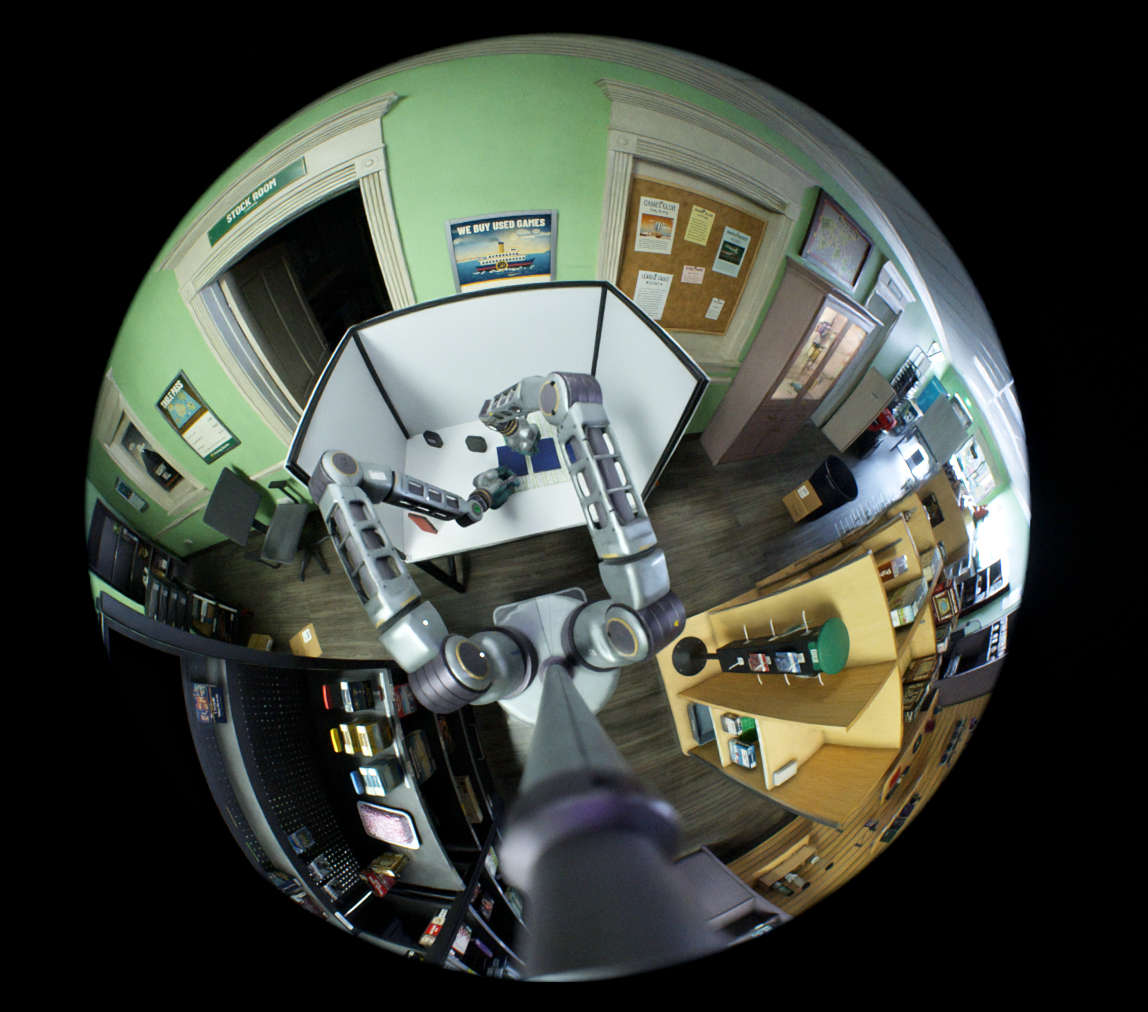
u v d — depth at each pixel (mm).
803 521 2093
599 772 66
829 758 455
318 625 1574
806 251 766
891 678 357
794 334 1125
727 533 2028
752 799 994
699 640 1535
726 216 754
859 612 564
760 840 700
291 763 371
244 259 826
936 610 411
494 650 527
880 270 623
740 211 707
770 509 2144
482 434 1384
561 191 646
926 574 481
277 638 1457
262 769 243
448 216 648
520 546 1954
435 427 1384
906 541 576
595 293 951
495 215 689
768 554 1942
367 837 368
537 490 1235
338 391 710
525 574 1862
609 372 1164
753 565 1900
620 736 1368
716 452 2257
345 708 544
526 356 1167
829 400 2443
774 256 873
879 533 734
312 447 567
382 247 652
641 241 927
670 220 817
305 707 587
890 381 1993
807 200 454
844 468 1767
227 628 1174
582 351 1211
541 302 946
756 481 2282
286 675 570
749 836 786
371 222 537
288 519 1480
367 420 923
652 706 1456
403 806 488
